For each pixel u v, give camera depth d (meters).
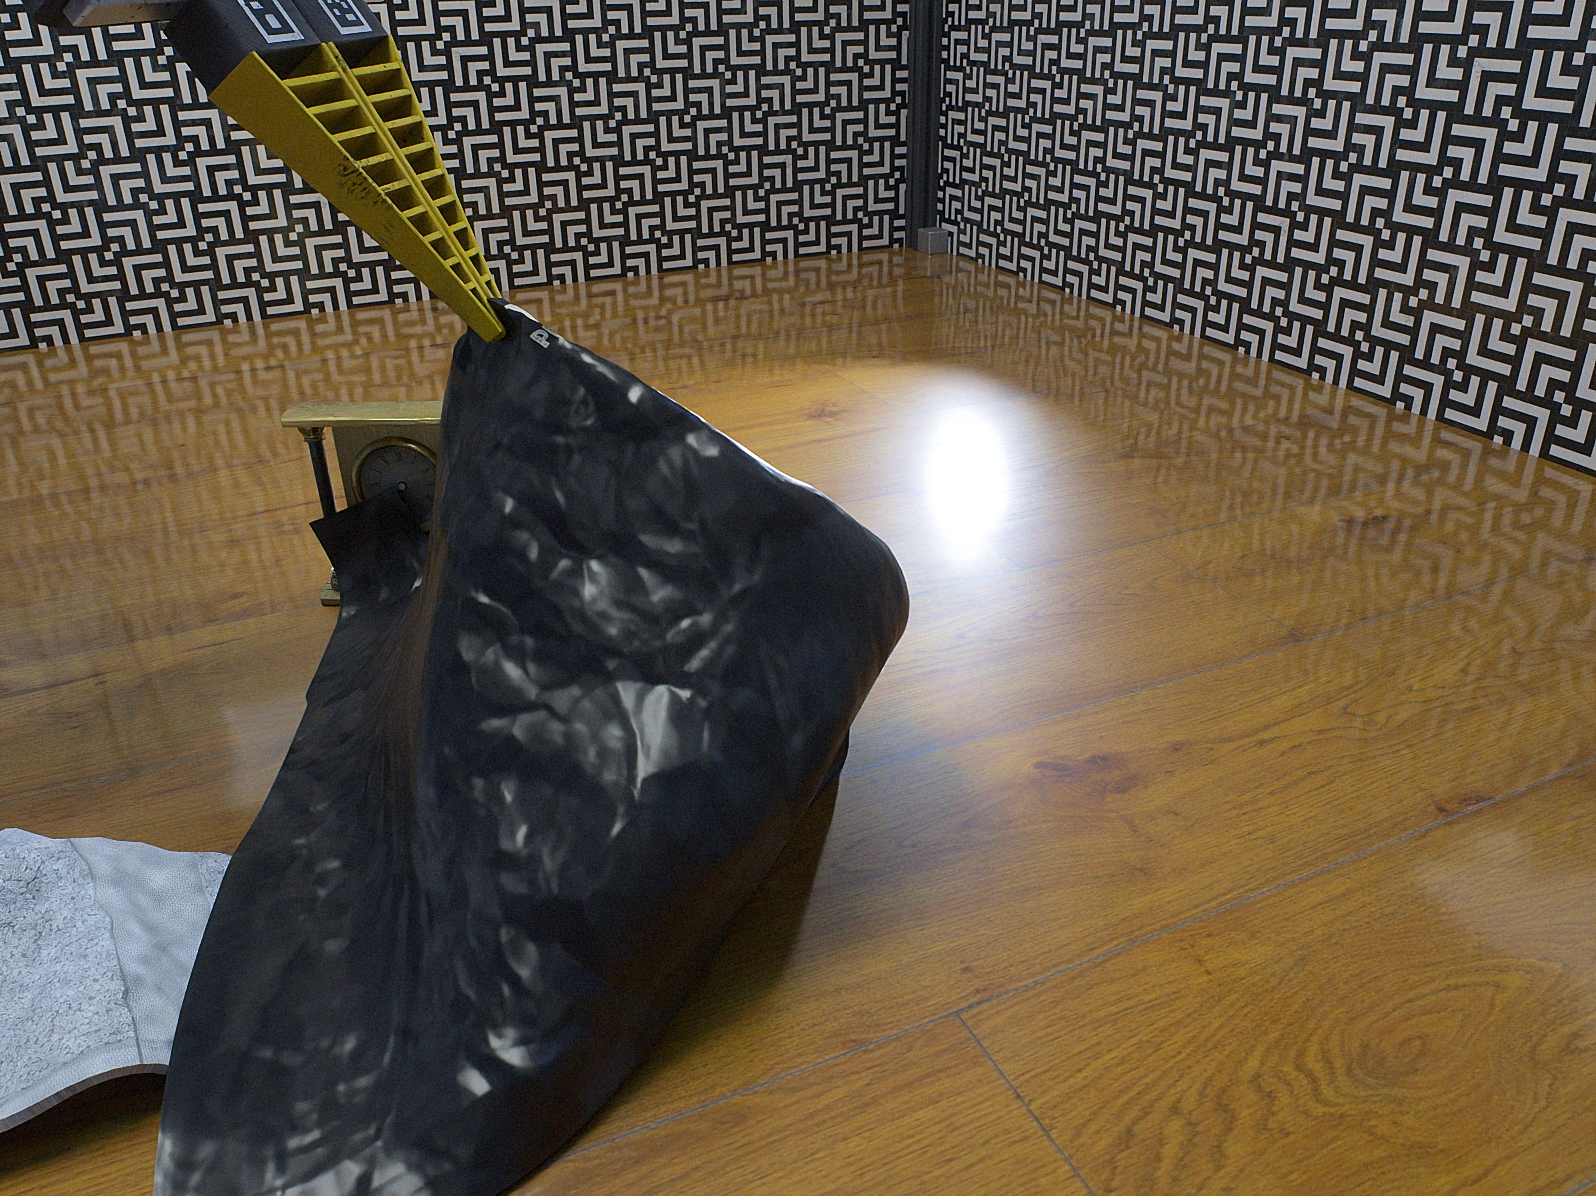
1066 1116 0.338
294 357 1.082
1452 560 0.660
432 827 0.376
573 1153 0.330
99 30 1.056
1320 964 0.389
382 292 1.256
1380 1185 0.315
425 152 0.402
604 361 0.384
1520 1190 0.311
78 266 1.127
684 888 0.349
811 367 1.017
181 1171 0.311
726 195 1.368
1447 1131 0.329
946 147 1.407
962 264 1.389
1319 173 0.923
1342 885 0.423
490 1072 0.325
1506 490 0.751
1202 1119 0.336
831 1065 0.357
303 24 0.364
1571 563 0.654
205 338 1.154
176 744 0.517
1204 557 0.669
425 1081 0.330
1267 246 0.988
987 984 0.385
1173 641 0.584
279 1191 0.309
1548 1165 0.318
